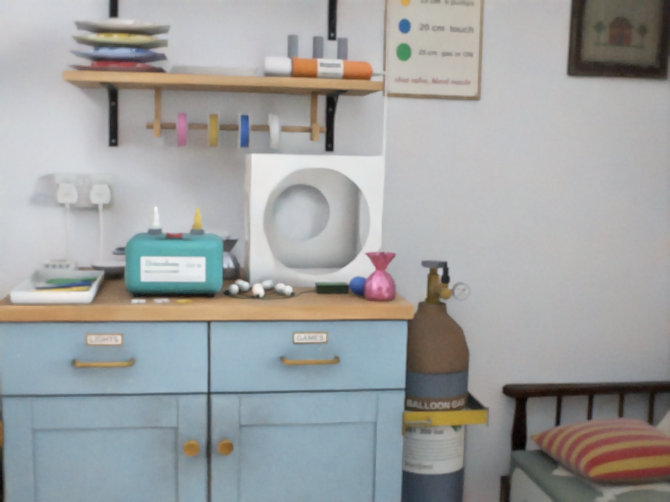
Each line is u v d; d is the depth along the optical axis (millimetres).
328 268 2233
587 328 2428
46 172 2143
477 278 2357
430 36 2246
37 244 2161
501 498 2403
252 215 1904
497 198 2339
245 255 2123
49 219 2158
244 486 1743
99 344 1662
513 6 2283
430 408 2131
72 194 2104
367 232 2293
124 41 1952
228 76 1953
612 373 2457
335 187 2225
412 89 2255
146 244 1727
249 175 1972
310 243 2232
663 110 2387
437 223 2321
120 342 1667
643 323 2454
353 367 1750
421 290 2336
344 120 2248
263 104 2209
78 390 1667
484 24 2277
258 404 1723
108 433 1686
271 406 1727
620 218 2404
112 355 1669
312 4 2199
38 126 2127
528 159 2340
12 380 1644
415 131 2281
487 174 2327
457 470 2184
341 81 1995
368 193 1940
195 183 2206
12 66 2100
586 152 2365
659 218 2424
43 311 1627
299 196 2253
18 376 1645
